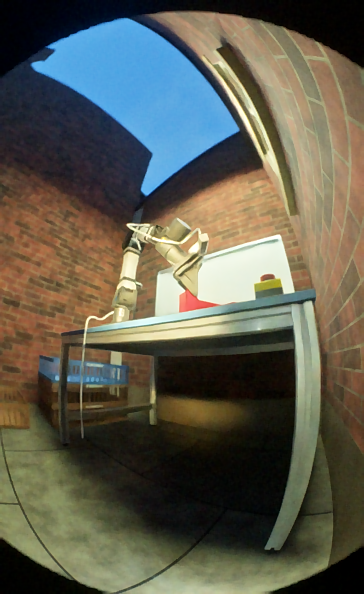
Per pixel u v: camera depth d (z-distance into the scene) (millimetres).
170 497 451
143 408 1320
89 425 1142
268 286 390
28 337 1405
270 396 1145
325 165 270
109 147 2587
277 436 1000
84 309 2072
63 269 1871
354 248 303
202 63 570
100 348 1115
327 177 296
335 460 382
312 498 289
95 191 2340
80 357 1907
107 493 412
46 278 1669
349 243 325
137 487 498
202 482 567
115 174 2732
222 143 2331
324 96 83
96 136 2269
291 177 682
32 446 551
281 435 995
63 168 1788
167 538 217
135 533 222
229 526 266
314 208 534
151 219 2666
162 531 249
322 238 568
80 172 2065
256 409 1169
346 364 473
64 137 1671
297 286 1248
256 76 210
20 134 955
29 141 1149
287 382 1108
